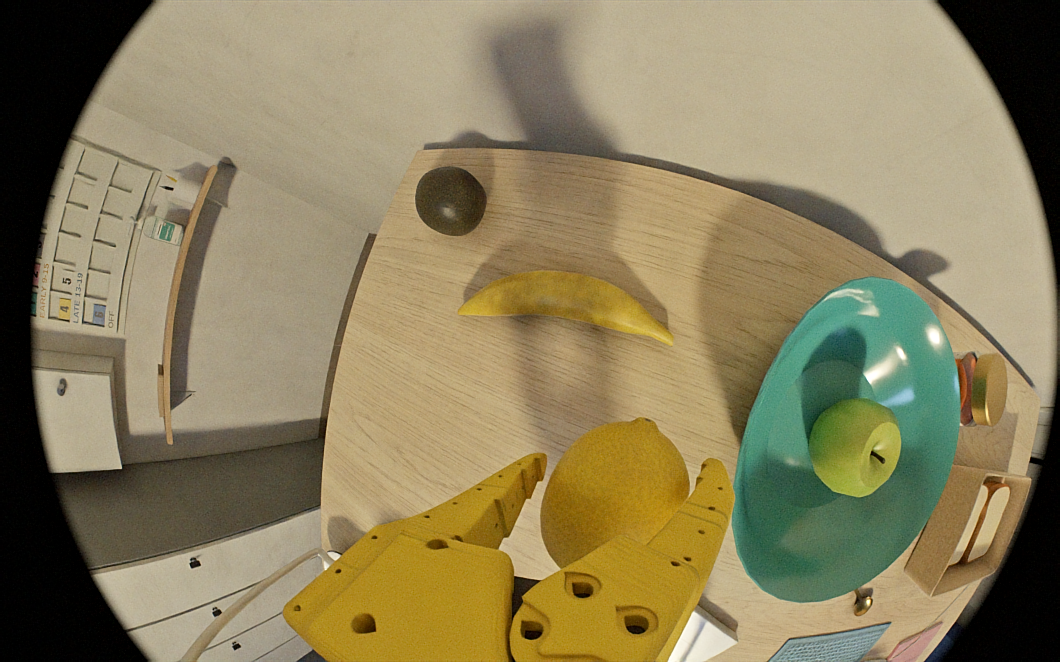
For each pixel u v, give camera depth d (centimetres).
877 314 12.5
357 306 30.5
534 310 21.5
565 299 20.2
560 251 24.1
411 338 27.5
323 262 104.4
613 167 23.6
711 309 20.3
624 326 19.7
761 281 19.2
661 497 7.1
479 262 26.2
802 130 12.4
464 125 27.6
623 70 15.2
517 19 12.5
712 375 19.8
